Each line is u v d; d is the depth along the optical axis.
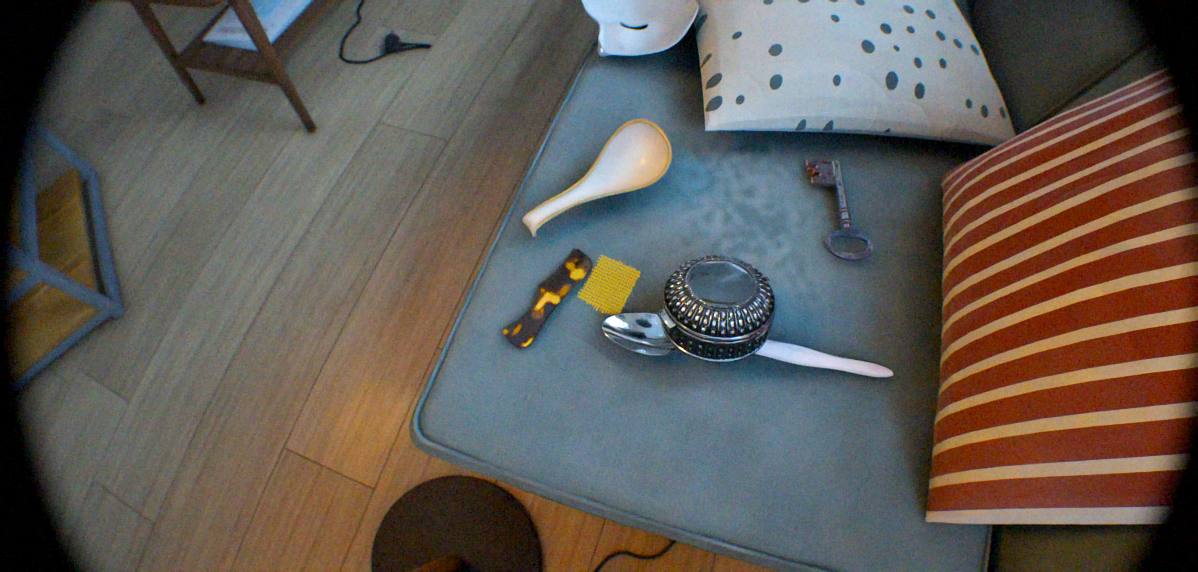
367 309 0.910
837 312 0.483
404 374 0.864
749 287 0.409
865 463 0.422
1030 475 0.308
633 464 0.418
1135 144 0.289
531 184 0.531
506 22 1.240
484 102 1.122
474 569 0.724
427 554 0.729
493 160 1.056
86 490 0.732
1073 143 0.346
